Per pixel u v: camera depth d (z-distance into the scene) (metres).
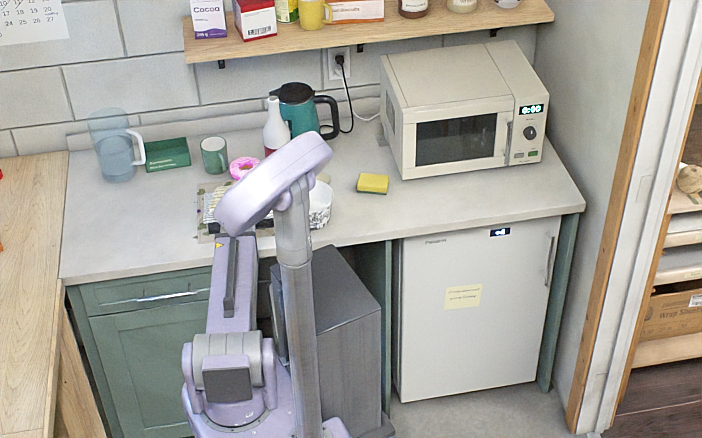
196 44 2.581
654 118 2.297
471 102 2.625
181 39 2.759
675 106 2.270
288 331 1.617
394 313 3.076
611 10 2.402
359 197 2.709
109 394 2.864
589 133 2.658
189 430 3.016
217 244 2.075
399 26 2.632
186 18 2.698
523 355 3.164
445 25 2.630
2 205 2.719
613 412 3.093
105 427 3.198
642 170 2.402
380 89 2.908
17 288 2.449
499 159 2.762
